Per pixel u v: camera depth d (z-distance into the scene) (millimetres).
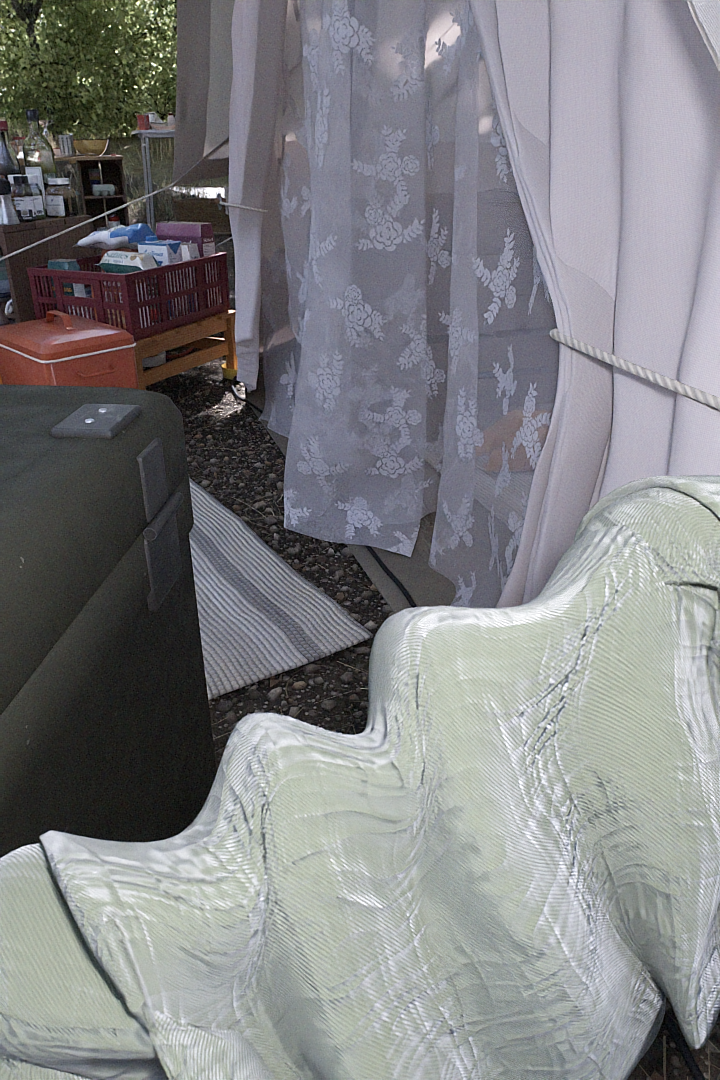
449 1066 200
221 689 911
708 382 411
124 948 161
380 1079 176
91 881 169
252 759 197
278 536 1282
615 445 534
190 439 1685
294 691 932
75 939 175
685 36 416
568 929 194
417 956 201
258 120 1360
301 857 182
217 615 1053
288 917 181
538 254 555
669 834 202
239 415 1852
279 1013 193
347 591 1137
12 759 360
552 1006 193
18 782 366
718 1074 538
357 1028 178
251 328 1603
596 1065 208
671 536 207
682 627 210
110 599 466
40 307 1816
